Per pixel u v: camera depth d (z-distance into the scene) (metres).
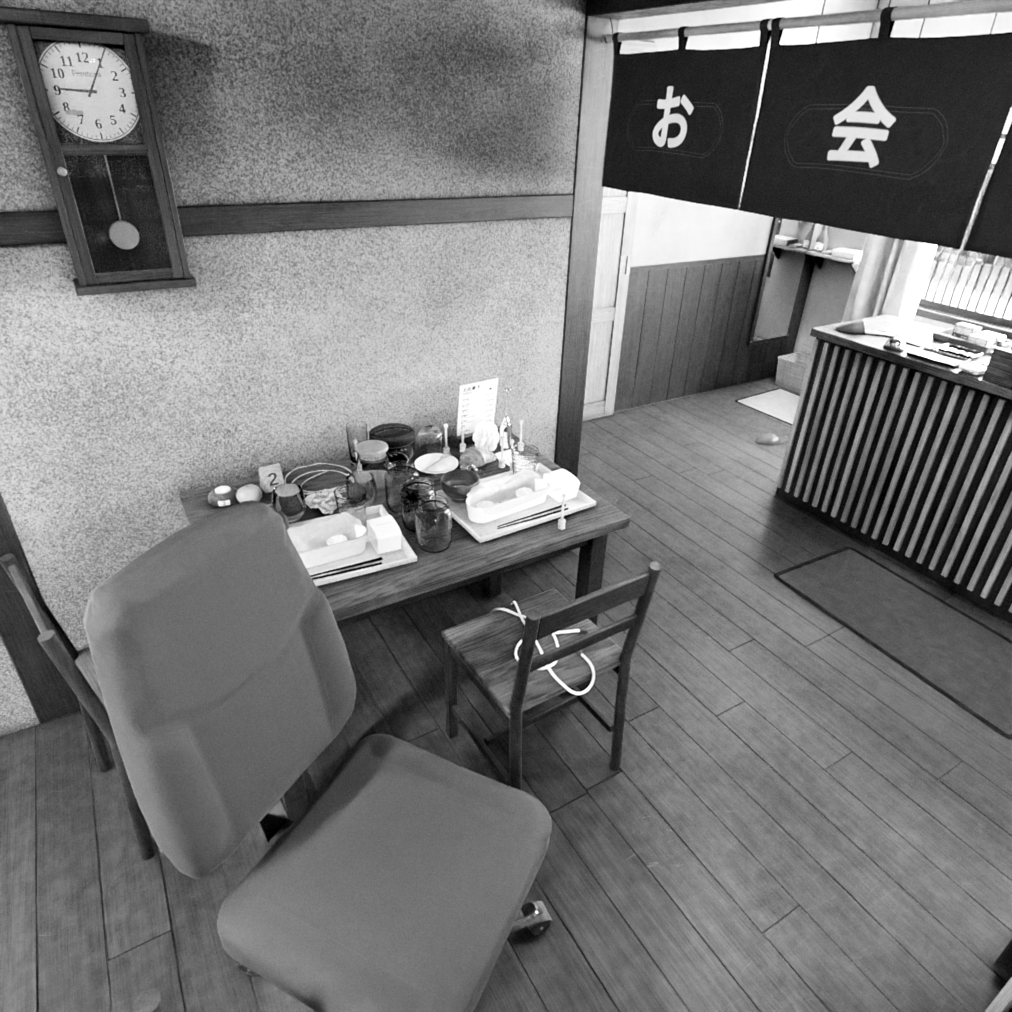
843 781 2.043
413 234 2.043
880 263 4.272
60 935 1.596
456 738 2.131
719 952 1.614
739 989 1.547
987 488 2.676
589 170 2.246
